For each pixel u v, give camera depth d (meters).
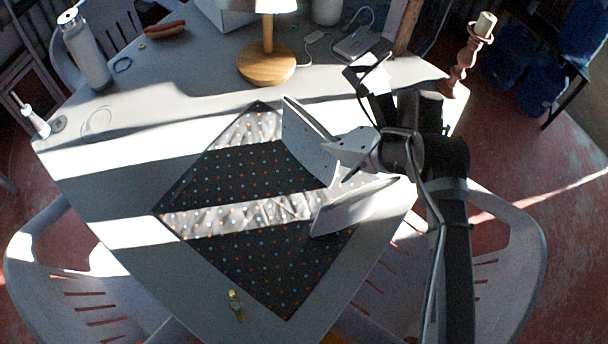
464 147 0.317
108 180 0.691
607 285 1.232
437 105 0.360
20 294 0.514
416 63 0.880
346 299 0.603
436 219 0.287
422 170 0.314
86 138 0.737
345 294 0.607
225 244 0.642
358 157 0.469
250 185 0.698
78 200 0.665
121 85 0.812
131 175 0.698
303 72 0.840
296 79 0.828
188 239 0.642
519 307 0.551
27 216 1.347
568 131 1.736
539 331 1.166
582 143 1.702
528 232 0.665
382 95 0.389
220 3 0.527
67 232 1.333
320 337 0.569
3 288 1.156
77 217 1.370
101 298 0.799
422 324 0.242
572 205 1.482
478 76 1.864
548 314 1.202
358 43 0.878
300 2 0.900
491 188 1.514
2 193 1.389
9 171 1.448
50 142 0.730
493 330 0.568
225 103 0.789
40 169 1.469
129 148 0.728
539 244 0.617
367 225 0.670
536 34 1.314
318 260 0.635
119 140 0.737
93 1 0.965
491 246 1.378
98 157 0.715
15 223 1.322
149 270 0.610
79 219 1.367
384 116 0.398
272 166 0.719
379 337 0.634
